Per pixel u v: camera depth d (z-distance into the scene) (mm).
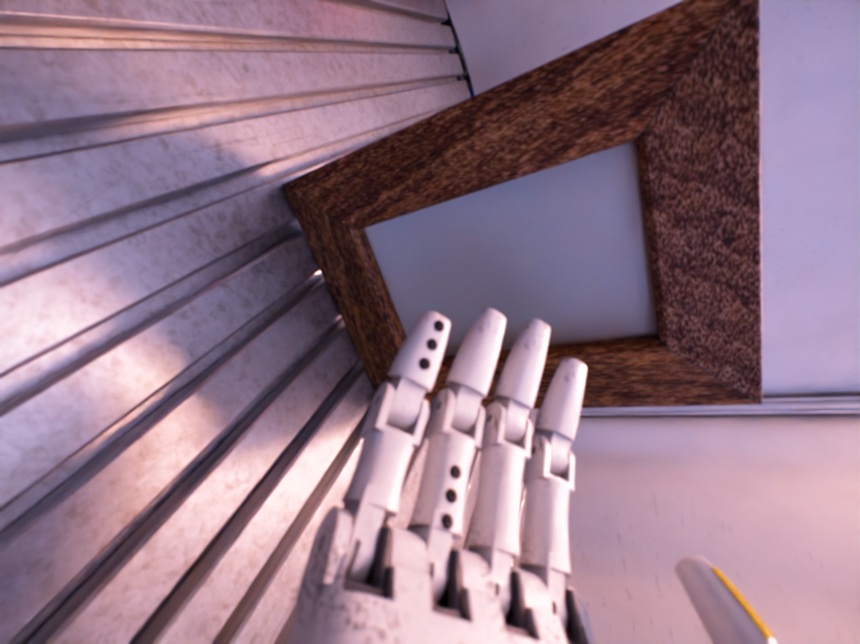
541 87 148
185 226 168
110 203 144
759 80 124
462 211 195
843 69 410
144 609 138
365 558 83
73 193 135
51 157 131
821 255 512
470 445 112
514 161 164
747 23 119
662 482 624
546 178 173
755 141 131
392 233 217
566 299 195
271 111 234
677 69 130
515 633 88
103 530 131
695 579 105
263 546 182
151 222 167
